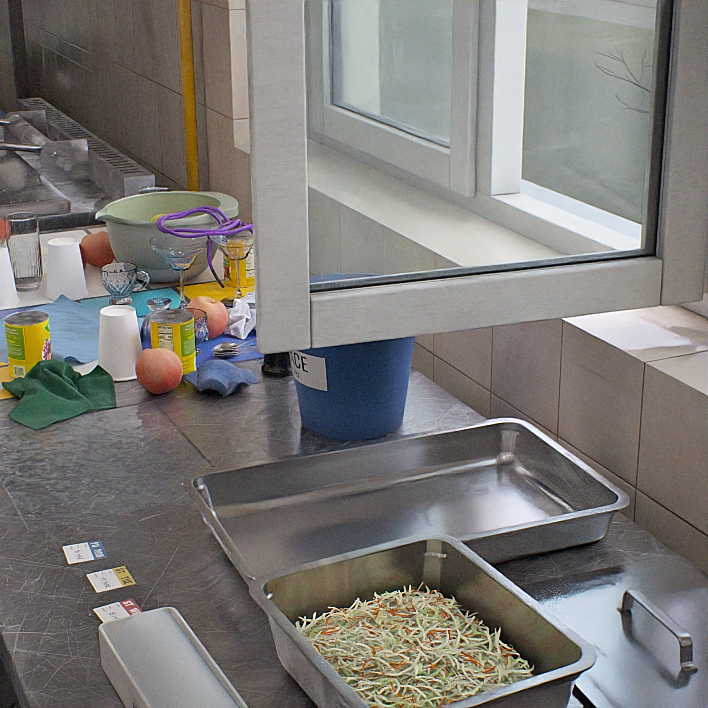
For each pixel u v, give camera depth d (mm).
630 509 2058
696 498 1904
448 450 2009
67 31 4859
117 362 2376
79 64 4775
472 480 1989
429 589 1628
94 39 4532
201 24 3524
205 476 1875
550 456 1955
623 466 2058
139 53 4076
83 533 1854
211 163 3617
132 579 1735
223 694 1439
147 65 4019
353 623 1530
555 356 2187
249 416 2232
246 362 2468
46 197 3424
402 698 1388
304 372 2115
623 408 2034
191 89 3524
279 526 1859
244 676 1530
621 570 1729
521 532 1734
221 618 1646
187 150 3578
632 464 2035
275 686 1511
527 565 1760
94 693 1502
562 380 2179
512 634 1499
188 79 3513
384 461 1972
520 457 2024
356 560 1581
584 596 1672
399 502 1924
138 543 1826
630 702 1464
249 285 2885
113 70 4374
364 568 1590
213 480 1881
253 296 2633
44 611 1665
